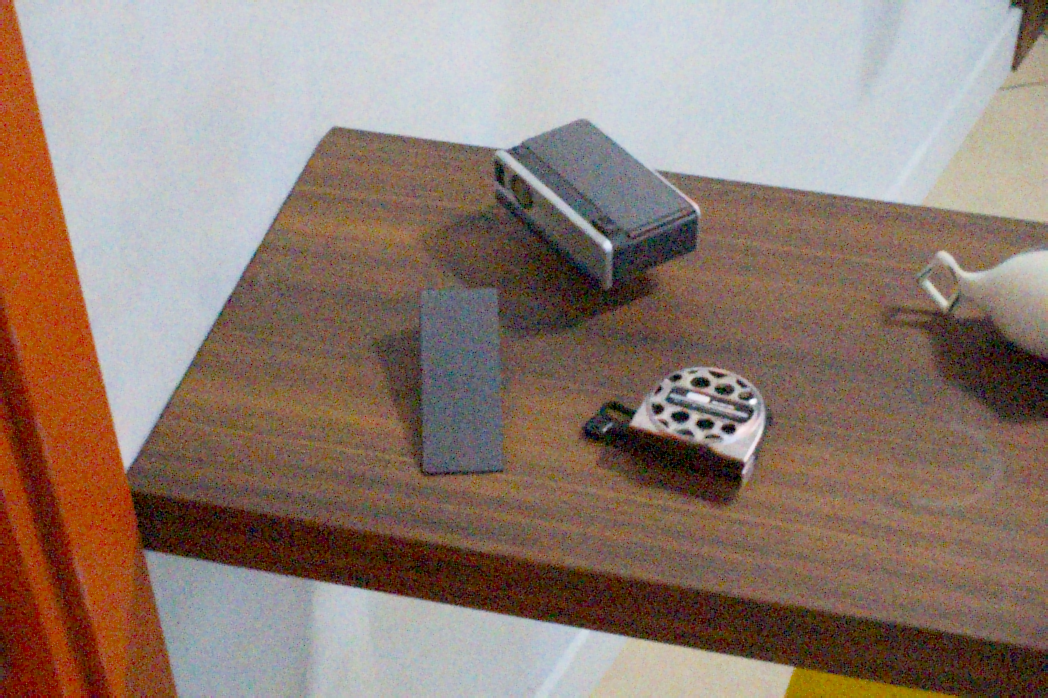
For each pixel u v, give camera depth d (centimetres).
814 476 102.5
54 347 89.4
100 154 94.0
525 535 99.7
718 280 114.4
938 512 100.5
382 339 110.9
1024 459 103.3
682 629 99.2
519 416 106.1
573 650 208.7
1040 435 104.6
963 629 94.8
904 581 97.1
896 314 112.0
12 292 84.4
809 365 108.9
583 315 112.2
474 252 116.5
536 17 148.0
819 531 99.7
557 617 101.0
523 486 102.3
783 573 97.6
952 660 95.8
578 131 116.0
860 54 232.0
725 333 110.9
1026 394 106.9
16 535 91.9
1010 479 102.2
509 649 192.5
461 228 118.2
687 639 99.7
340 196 120.7
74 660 101.0
